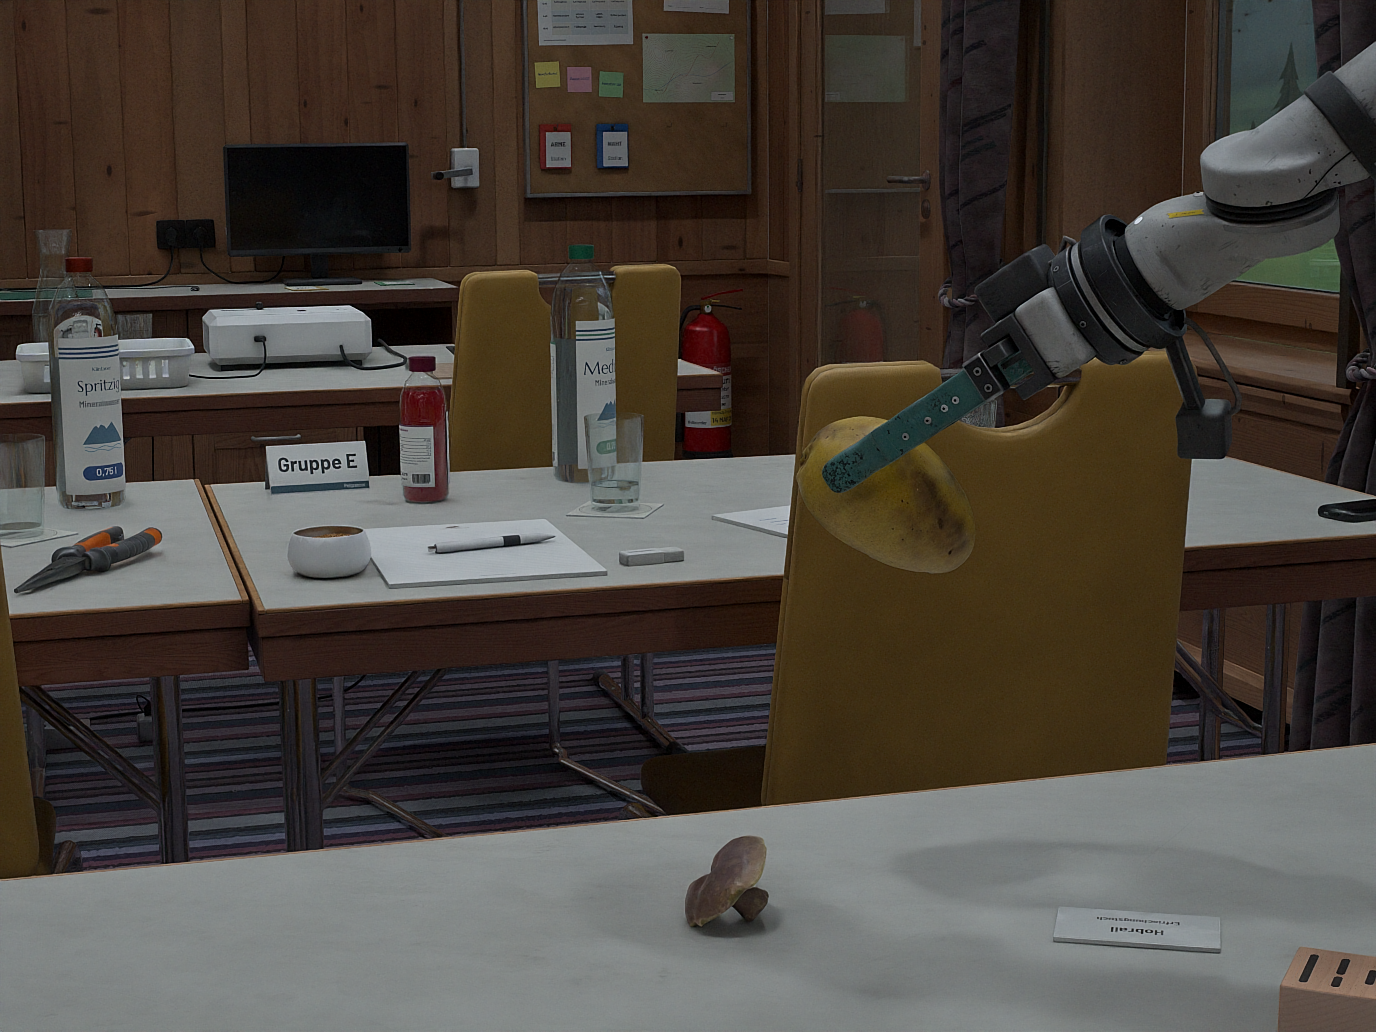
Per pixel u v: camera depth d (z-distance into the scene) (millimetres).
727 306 6661
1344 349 3665
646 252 6673
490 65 6439
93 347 2392
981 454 1916
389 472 6521
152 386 3640
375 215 6255
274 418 3604
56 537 2251
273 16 6234
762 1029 991
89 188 6165
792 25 6393
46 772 3950
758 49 6668
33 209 6130
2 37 6028
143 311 5818
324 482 2545
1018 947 1089
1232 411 1026
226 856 3478
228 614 1942
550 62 6453
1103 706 2047
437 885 1188
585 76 6490
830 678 1939
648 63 6540
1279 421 3958
